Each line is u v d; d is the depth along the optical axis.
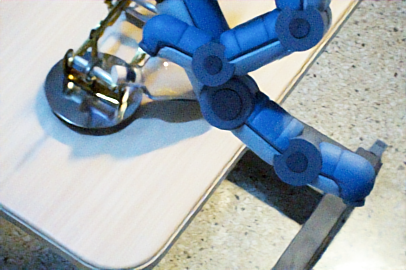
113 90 0.955
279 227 1.908
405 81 2.074
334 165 0.414
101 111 0.967
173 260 1.868
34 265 1.853
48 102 0.966
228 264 1.869
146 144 0.963
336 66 2.085
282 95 0.999
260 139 0.416
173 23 0.407
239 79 0.414
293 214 1.922
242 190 1.942
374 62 2.093
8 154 0.952
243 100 0.413
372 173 0.416
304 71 1.019
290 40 0.396
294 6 0.392
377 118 2.030
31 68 0.998
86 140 0.962
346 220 1.921
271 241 1.894
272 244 1.891
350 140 2.004
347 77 2.073
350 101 2.046
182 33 0.406
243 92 0.413
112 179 0.944
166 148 0.962
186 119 0.977
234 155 0.964
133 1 1.010
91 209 0.928
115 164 0.951
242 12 1.040
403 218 1.928
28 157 0.951
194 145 0.964
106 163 0.951
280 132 0.414
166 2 0.412
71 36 1.017
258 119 0.414
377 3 2.165
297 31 0.394
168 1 0.411
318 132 1.919
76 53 0.966
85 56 1.002
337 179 0.414
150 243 0.915
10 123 0.967
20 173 0.943
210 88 0.415
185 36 0.405
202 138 0.968
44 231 0.917
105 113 0.966
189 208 0.934
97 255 0.907
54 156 0.953
